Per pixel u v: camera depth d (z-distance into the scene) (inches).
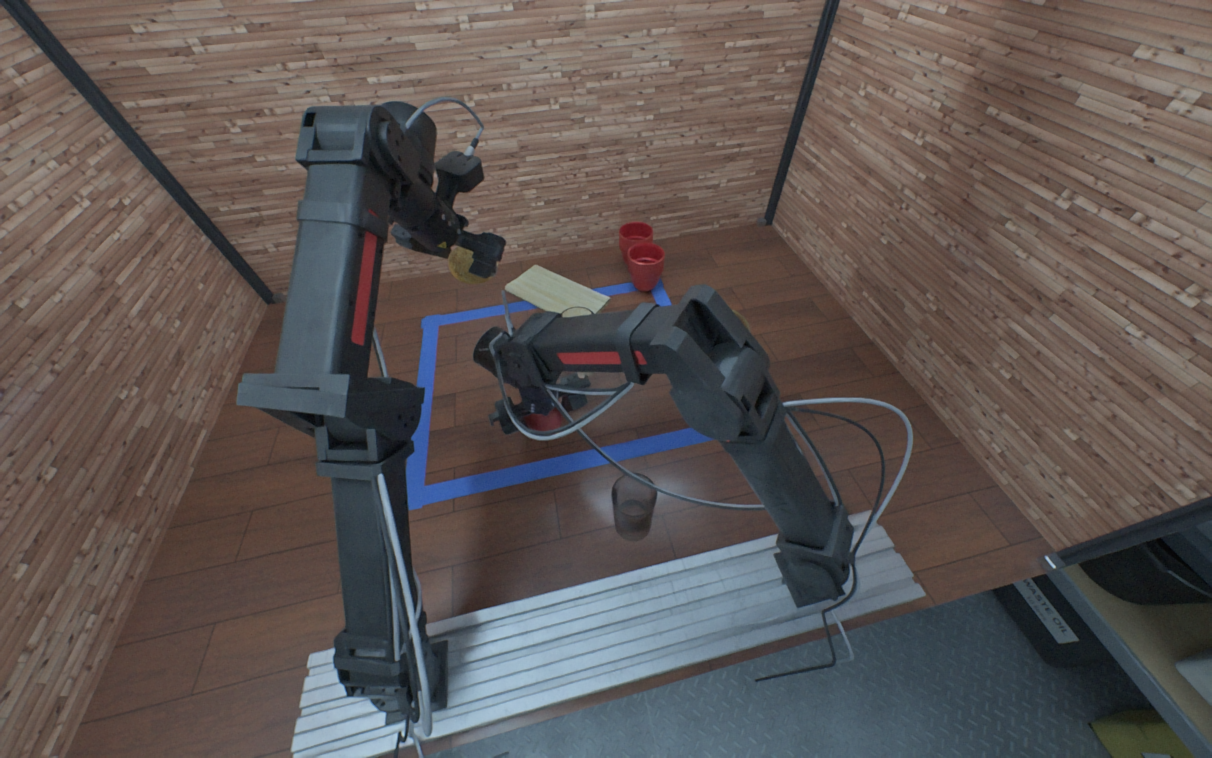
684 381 13.76
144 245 29.04
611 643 20.91
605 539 25.67
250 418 32.16
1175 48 16.72
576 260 43.95
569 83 32.95
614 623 21.50
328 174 13.96
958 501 26.59
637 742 46.37
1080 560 22.74
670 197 42.52
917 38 26.84
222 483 28.75
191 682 21.64
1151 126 17.74
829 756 45.23
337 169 13.98
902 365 32.95
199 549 25.95
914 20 26.81
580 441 30.10
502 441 30.27
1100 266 20.21
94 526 22.91
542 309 39.21
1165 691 36.24
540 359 19.97
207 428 31.24
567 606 22.25
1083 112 19.76
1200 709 36.31
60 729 19.95
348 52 28.62
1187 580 35.48
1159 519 19.28
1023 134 22.24
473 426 31.16
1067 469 23.19
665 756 45.58
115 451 24.68
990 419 26.89
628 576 22.85
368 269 14.41
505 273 42.86
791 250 44.05
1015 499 26.30
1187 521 18.39
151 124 29.14
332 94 30.14
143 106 28.34
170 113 28.93
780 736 46.37
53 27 24.82
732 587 22.37
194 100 28.70
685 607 22.07
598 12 30.02
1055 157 21.10
